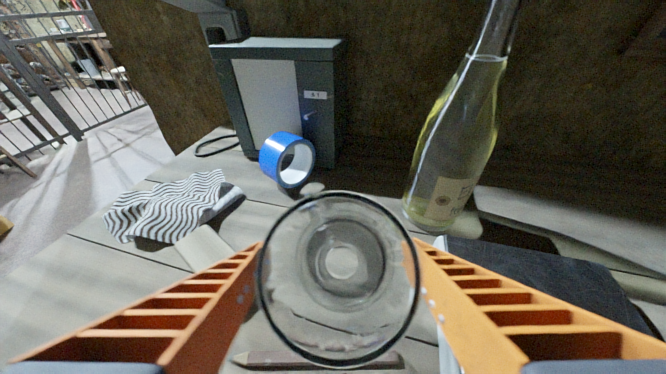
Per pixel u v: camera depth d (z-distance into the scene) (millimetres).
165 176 471
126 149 2371
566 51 381
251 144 482
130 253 329
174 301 80
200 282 88
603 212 357
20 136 2722
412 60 453
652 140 425
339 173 459
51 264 316
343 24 446
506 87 438
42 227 1555
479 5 376
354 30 447
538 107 444
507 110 462
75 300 276
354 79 507
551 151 489
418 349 227
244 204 398
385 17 421
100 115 3156
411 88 486
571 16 354
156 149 2348
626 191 392
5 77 2061
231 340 86
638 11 331
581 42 369
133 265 311
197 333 65
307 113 398
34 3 3869
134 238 345
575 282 227
